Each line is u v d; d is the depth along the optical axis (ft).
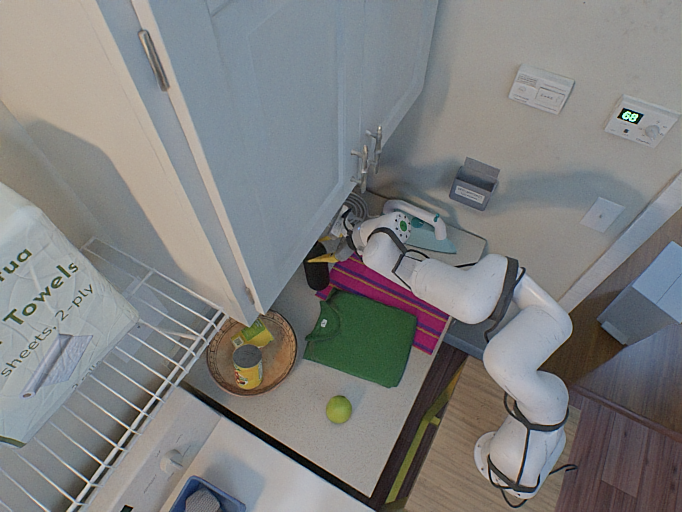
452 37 3.243
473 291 2.369
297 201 2.256
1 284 1.395
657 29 2.537
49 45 1.191
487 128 3.707
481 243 4.752
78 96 1.346
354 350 4.082
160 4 1.016
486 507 3.442
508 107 3.454
